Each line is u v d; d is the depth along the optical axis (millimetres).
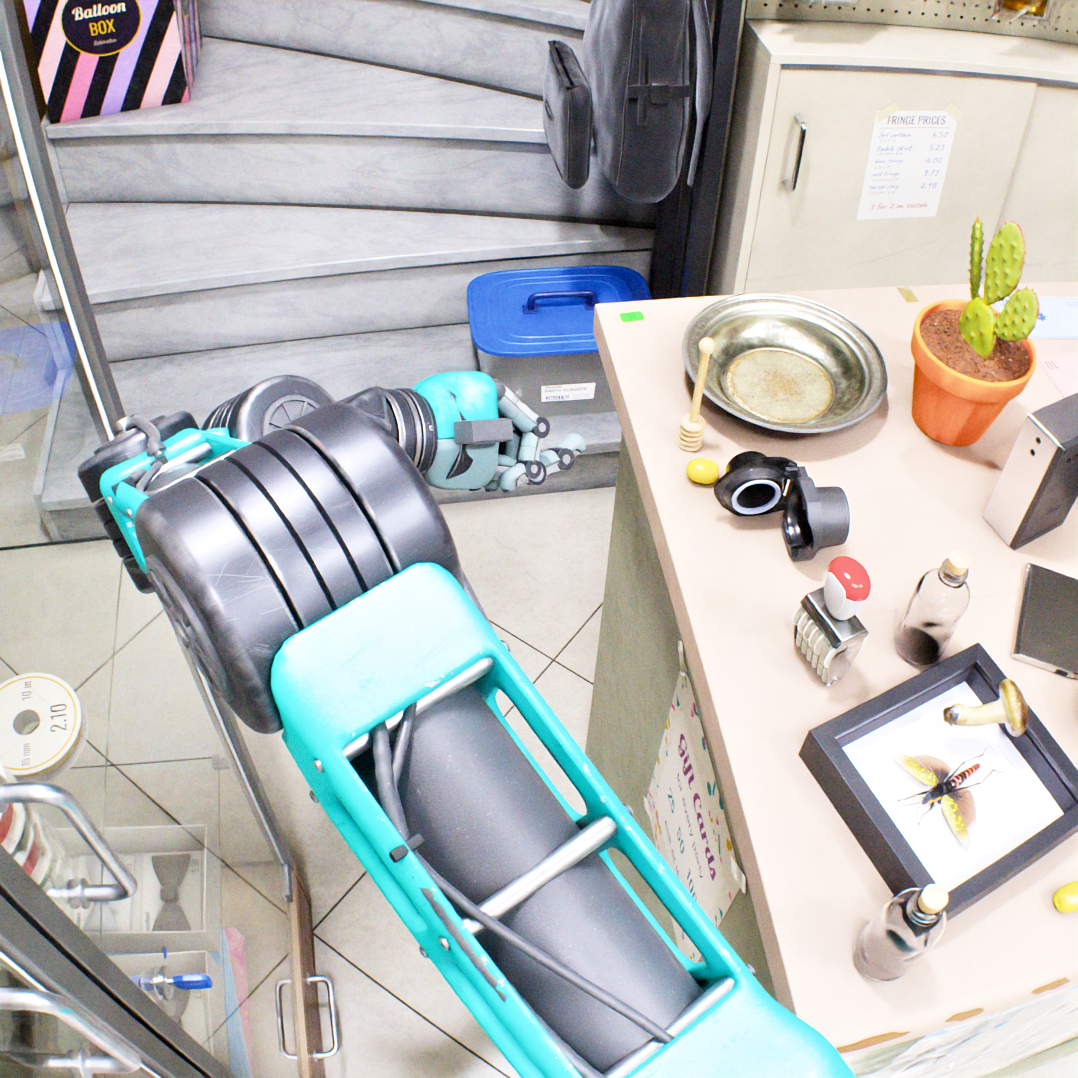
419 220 2071
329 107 1981
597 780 368
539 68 1965
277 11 2105
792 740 720
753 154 1617
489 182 2040
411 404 688
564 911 353
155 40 1898
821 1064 328
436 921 341
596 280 1984
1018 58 1539
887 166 1651
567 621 1879
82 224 2085
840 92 1538
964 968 609
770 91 1521
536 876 354
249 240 2032
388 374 2064
